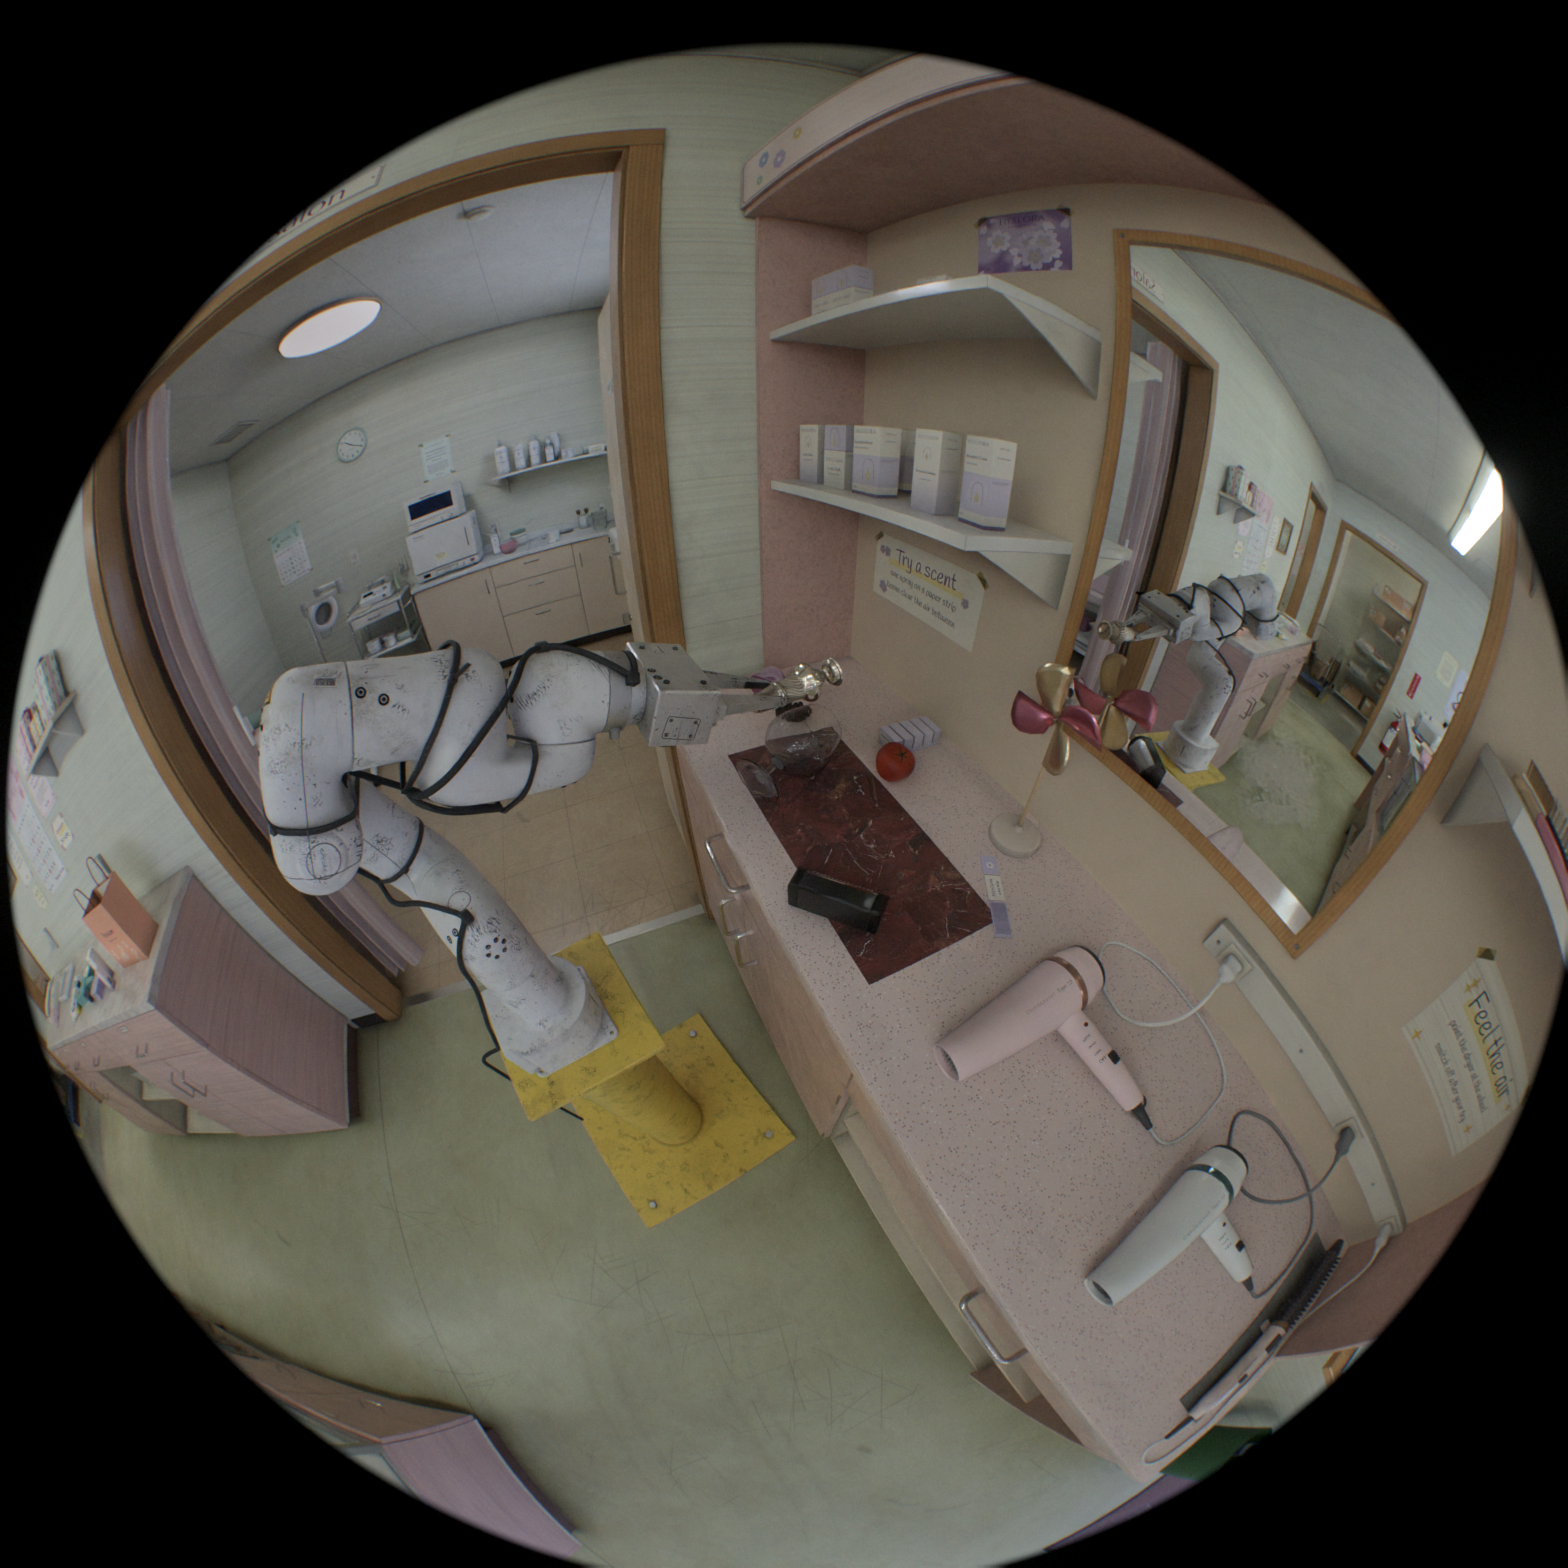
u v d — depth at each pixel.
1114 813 0.576
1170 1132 0.368
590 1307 0.705
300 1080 0.741
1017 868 0.658
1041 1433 0.333
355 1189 0.760
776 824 0.718
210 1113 0.500
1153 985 0.509
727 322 0.517
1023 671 0.655
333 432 1.411
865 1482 0.294
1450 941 0.127
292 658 2.224
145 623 0.272
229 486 1.041
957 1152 0.396
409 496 2.086
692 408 0.619
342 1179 0.766
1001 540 0.447
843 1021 0.507
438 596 2.365
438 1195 0.845
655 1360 0.613
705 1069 1.220
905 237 0.363
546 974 0.488
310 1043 0.863
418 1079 1.094
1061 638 0.557
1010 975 0.540
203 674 0.476
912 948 0.570
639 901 1.637
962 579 0.695
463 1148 0.971
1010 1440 0.342
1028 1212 0.339
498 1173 0.941
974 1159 0.389
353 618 2.099
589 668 0.383
